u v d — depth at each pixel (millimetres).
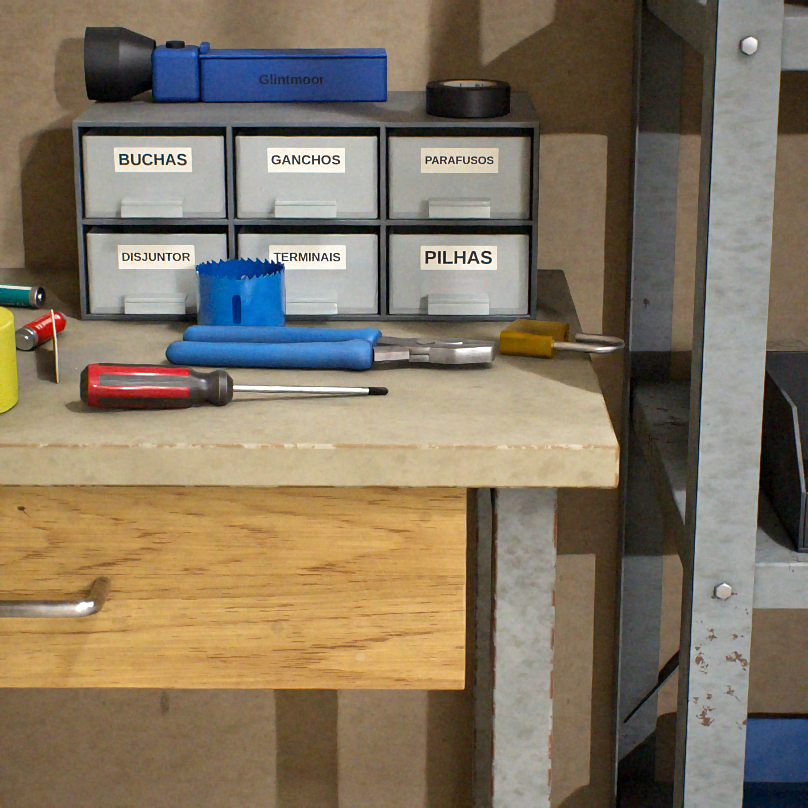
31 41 1437
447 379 1181
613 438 1068
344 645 1121
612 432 1079
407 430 1081
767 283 1063
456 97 1293
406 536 1103
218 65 1359
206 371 1198
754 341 1072
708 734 1137
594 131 1452
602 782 1597
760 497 1221
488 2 1427
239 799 1604
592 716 1581
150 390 1109
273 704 1580
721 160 1045
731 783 1145
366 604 1114
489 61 1439
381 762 1594
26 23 1434
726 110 1038
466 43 1435
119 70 1352
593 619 1558
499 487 1063
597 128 1451
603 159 1458
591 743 1587
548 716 1132
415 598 1113
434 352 1196
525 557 1106
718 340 1072
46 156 1461
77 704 1582
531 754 1139
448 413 1113
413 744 1589
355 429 1083
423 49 1437
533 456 1058
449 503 1097
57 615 1074
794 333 1493
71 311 1346
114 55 1350
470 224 1300
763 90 1035
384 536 1103
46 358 1225
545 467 1059
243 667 1125
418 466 1060
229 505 1099
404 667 1125
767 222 1054
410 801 1603
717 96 1036
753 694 1574
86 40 1352
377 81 1367
